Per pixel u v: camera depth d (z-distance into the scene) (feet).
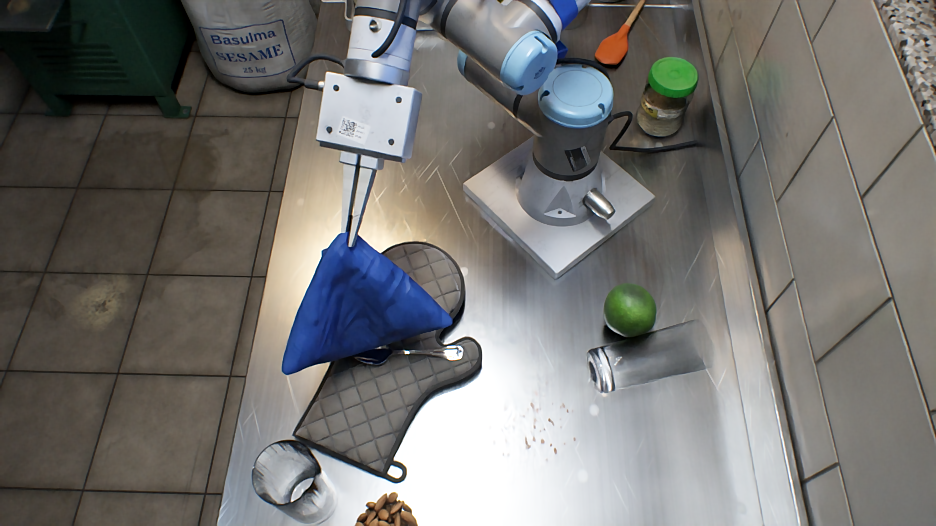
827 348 2.207
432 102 3.634
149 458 5.554
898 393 1.825
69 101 7.526
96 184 6.951
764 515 2.553
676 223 3.243
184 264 6.473
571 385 2.839
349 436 2.655
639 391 2.825
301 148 3.478
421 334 2.827
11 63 7.826
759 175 2.782
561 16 2.273
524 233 3.146
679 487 2.630
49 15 5.763
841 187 2.140
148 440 5.628
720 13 3.284
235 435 2.736
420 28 3.888
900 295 1.827
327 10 4.001
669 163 3.424
